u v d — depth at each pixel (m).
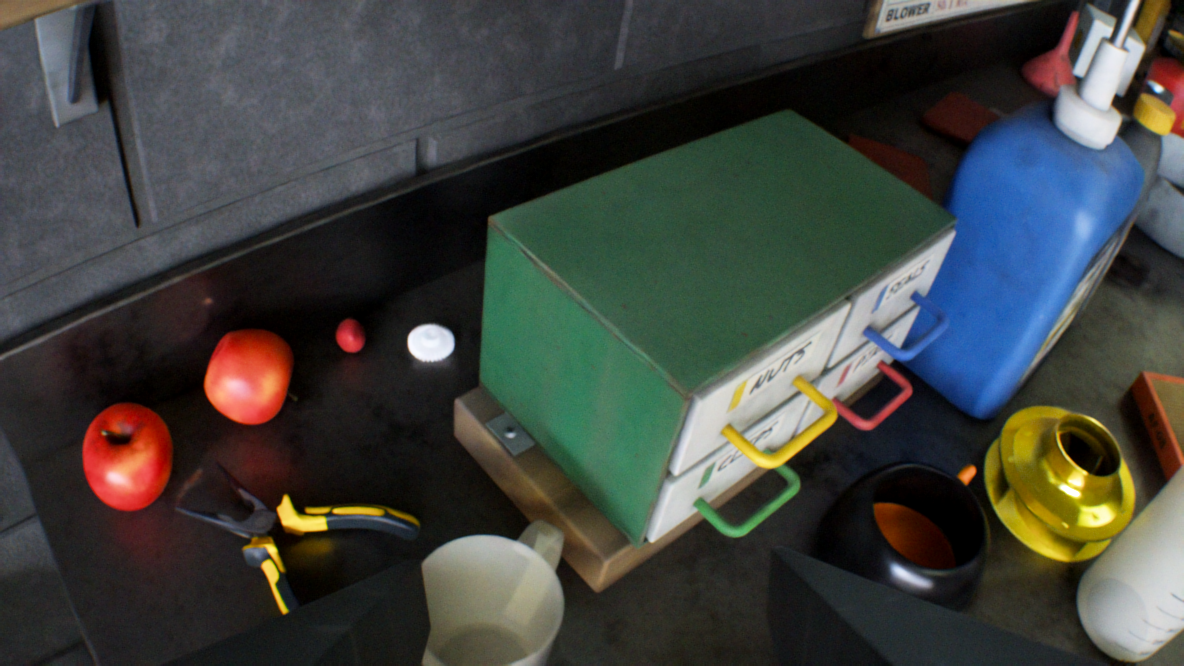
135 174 0.456
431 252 0.646
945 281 0.597
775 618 0.093
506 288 0.466
